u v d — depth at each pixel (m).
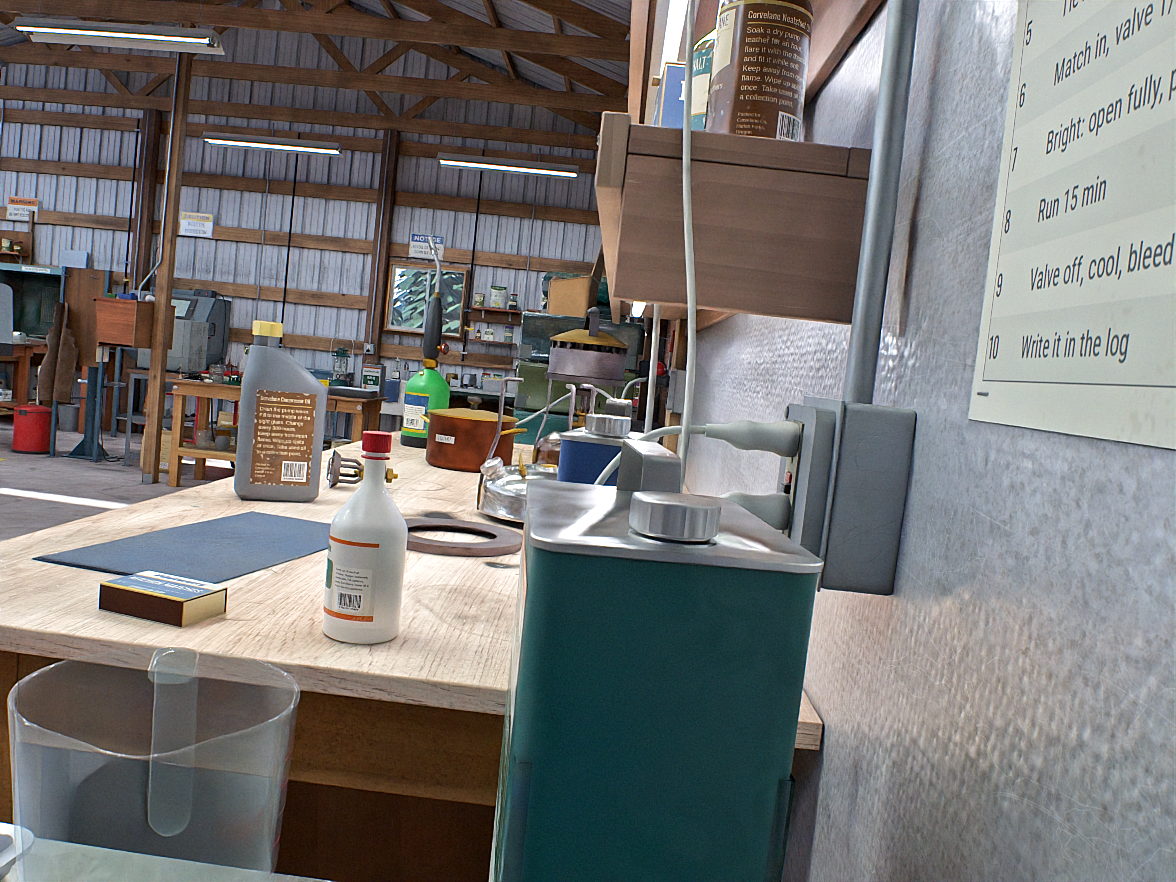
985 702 0.377
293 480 1.230
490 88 8.207
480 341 9.759
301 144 8.220
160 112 9.820
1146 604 0.272
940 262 0.493
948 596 0.432
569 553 0.328
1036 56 0.387
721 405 1.448
